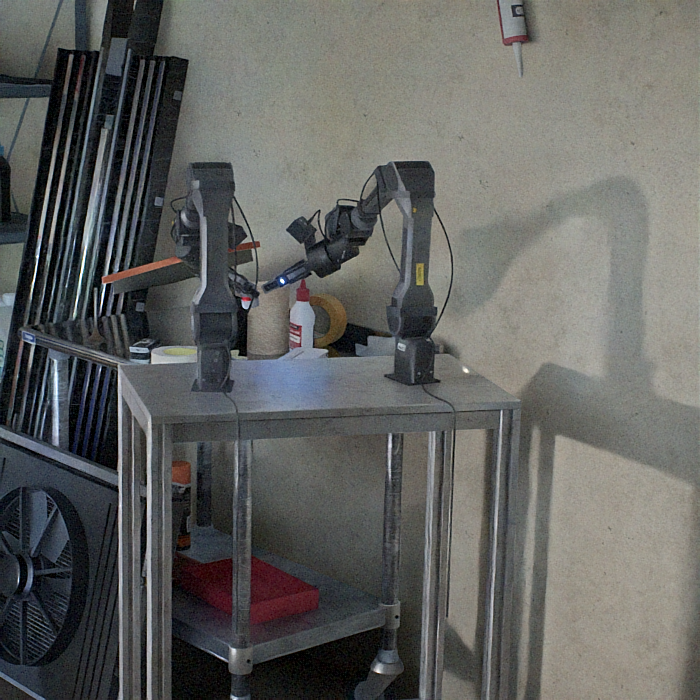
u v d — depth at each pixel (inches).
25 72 205.73
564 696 149.12
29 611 164.06
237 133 175.21
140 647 139.42
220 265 126.68
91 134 184.16
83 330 163.39
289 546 176.81
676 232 133.78
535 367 147.11
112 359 152.18
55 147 189.04
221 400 124.51
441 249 154.26
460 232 152.14
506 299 148.79
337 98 162.68
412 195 128.97
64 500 157.94
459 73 149.87
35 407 187.23
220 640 148.72
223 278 126.90
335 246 142.16
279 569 161.51
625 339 139.04
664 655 139.84
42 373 187.08
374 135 159.30
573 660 147.78
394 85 156.41
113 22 183.42
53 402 164.92
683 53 131.19
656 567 139.39
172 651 176.49
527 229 145.89
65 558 160.05
